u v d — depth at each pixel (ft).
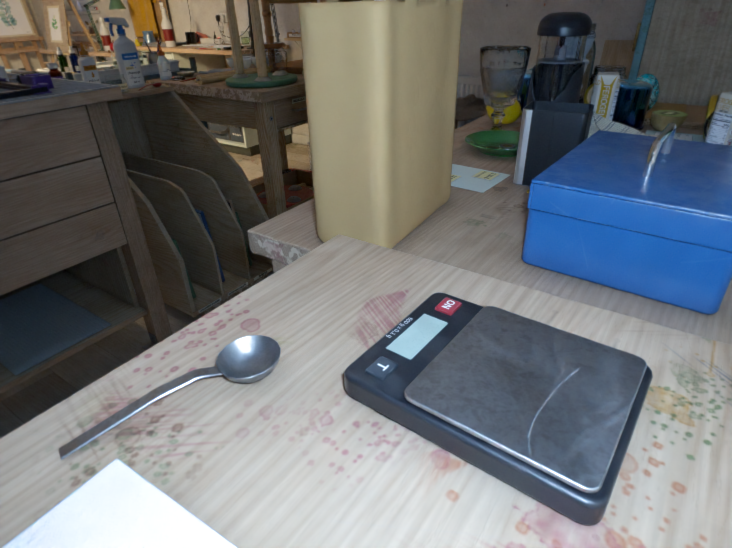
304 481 0.710
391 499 0.681
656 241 1.261
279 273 1.260
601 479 0.623
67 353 4.875
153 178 5.988
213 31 13.933
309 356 0.961
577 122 1.944
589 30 2.620
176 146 7.004
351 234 1.618
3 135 3.893
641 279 1.324
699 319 1.250
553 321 1.041
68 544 0.610
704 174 1.400
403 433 0.784
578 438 0.681
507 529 0.638
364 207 1.535
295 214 1.946
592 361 0.823
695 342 0.966
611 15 8.344
